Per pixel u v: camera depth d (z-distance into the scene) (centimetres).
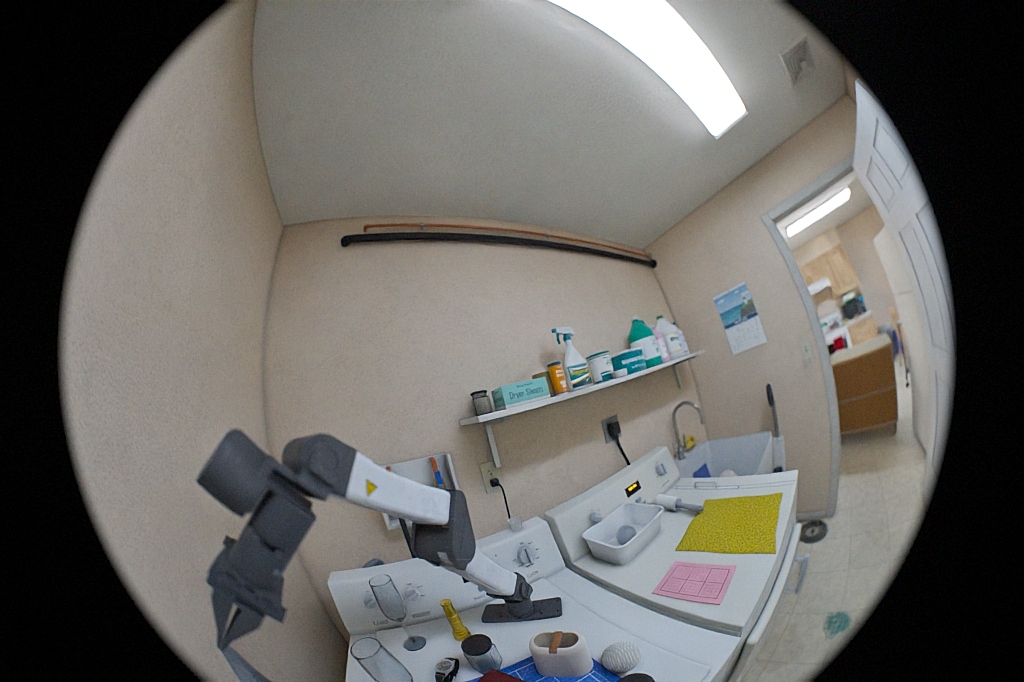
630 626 28.0
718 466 119.7
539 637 25.5
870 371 56.3
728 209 113.5
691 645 15.6
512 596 37.0
